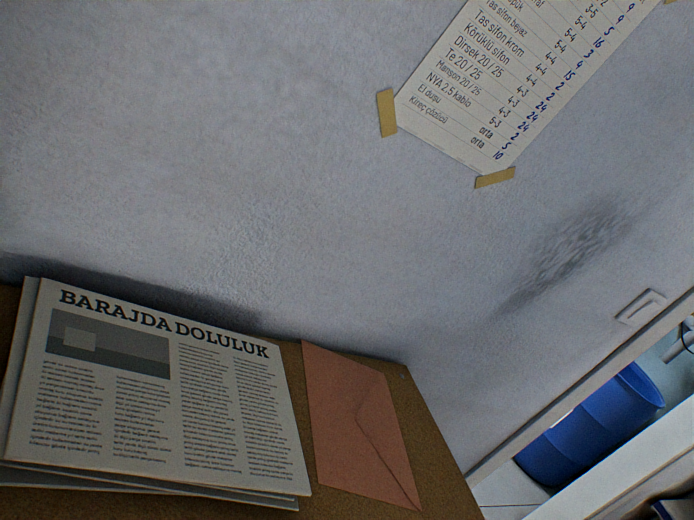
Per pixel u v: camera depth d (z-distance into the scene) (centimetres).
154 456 49.5
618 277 102.9
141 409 52.2
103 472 47.4
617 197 86.2
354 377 83.1
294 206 65.6
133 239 61.0
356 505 64.9
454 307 91.1
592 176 80.7
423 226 75.5
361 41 54.6
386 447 75.4
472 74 61.5
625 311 111.6
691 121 80.0
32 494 44.6
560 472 269.4
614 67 68.1
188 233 63.0
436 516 71.9
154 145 54.5
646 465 210.4
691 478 241.1
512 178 75.2
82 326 55.1
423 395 107.7
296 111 57.3
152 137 53.9
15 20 43.6
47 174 52.8
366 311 83.8
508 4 57.2
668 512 228.6
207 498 53.8
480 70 61.5
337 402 76.3
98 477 46.9
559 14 60.1
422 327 91.8
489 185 74.6
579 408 258.4
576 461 265.2
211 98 53.3
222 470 52.8
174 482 50.8
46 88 47.7
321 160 62.5
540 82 65.5
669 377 279.8
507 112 66.9
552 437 265.1
